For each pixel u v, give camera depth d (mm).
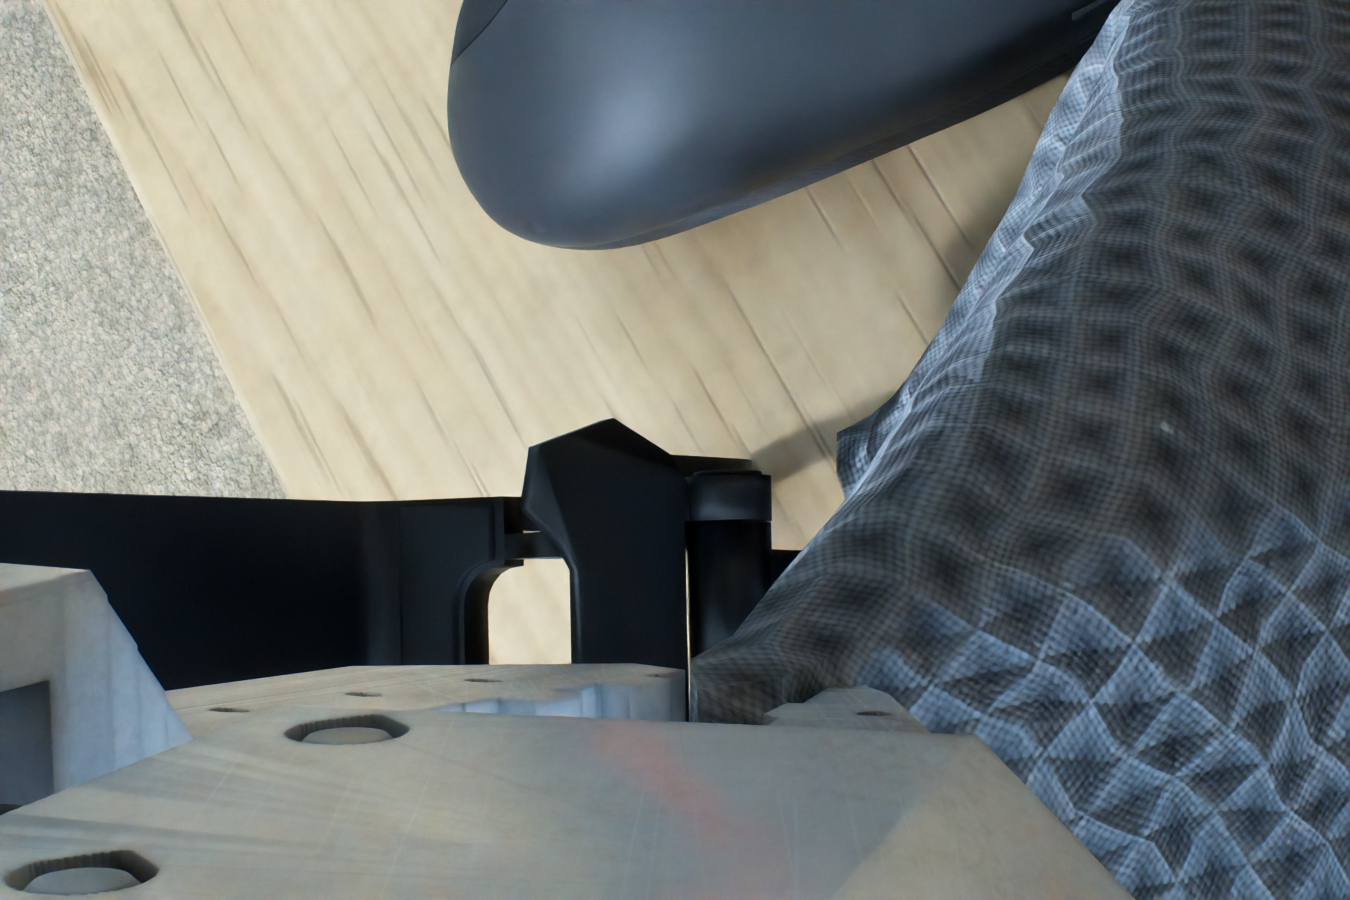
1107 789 185
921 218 335
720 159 314
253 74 394
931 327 334
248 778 100
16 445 1712
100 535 284
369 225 381
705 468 316
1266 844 195
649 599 283
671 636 284
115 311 1671
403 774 101
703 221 330
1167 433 193
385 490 378
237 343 393
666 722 108
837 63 305
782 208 346
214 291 396
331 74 386
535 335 365
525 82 327
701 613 284
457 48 341
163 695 128
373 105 382
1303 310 210
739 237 349
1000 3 298
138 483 1656
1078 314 199
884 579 175
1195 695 190
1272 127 227
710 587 284
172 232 401
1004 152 329
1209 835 192
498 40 330
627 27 314
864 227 339
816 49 305
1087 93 284
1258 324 206
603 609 281
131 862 91
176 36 402
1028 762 181
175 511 291
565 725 108
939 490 181
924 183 335
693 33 309
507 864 89
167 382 1646
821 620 172
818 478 341
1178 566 189
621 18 314
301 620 302
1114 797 186
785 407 344
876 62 304
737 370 348
